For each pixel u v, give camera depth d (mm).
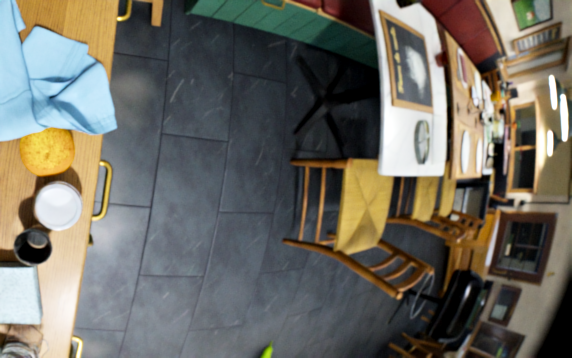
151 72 1404
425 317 1001
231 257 1317
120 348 1279
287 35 1330
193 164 1364
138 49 1415
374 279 599
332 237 1254
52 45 491
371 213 897
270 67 1401
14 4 502
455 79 629
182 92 1394
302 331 1245
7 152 483
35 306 426
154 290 1310
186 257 1323
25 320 423
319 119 1372
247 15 1244
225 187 1351
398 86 623
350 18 947
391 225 1288
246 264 1310
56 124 442
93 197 476
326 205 1326
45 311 457
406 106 611
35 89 479
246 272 1306
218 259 1318
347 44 1188
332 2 950
